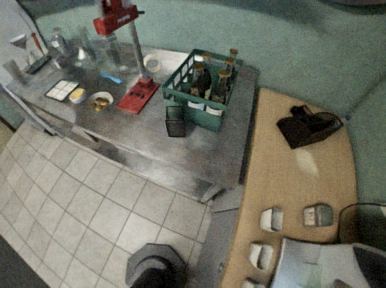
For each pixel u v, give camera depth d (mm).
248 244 366
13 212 982
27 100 641
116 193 1215
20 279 728
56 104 613
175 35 683
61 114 578
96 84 687
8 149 1384
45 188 1187
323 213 332
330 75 529
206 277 556
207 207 1174
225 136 528
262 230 385
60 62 759
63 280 754
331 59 475
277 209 358
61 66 777
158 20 643
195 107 485
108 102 614
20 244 841
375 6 283
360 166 453
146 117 571
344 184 448
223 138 523
